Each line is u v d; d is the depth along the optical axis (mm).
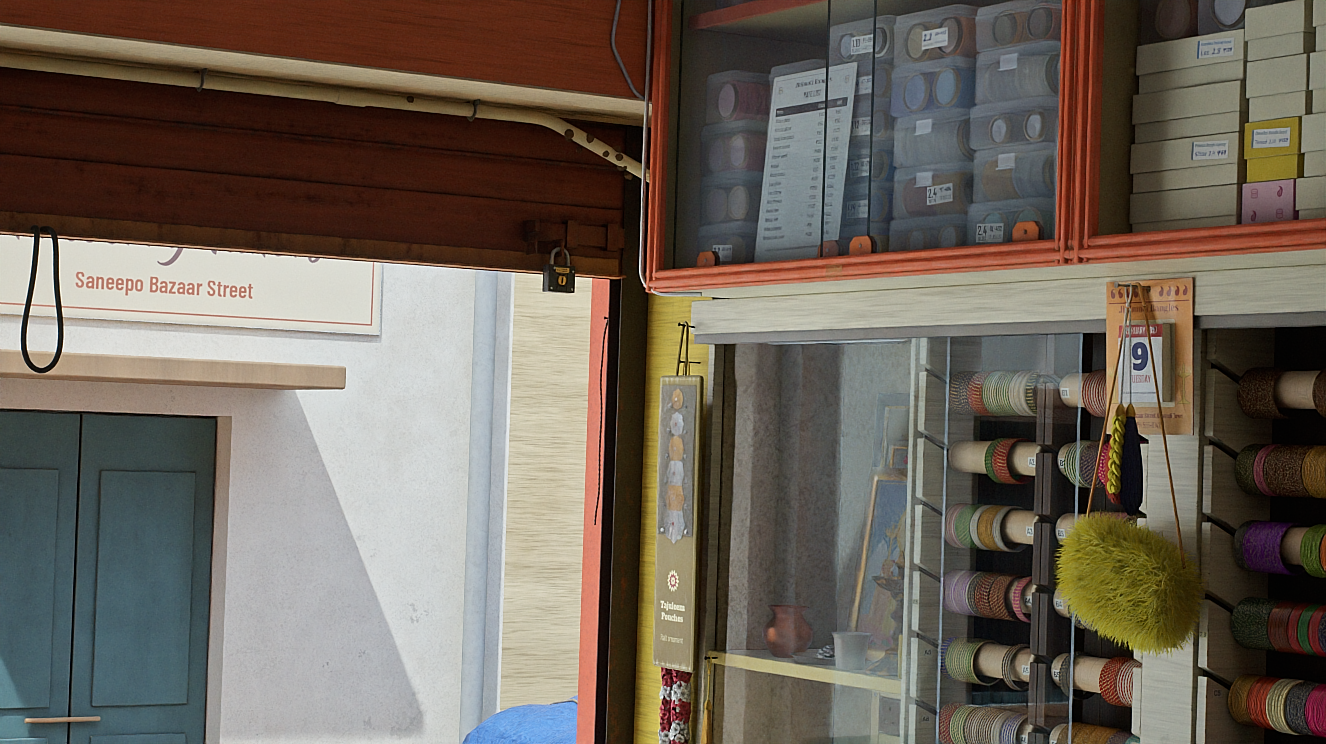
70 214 3824
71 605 8552
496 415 9289
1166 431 3206
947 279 3469
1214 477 3189
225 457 8772
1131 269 3177
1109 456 3216
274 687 8815
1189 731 3196
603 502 4360
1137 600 3160
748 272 3738
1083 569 3223
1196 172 3049
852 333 3792
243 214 3974
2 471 8416
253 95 3985
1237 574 3210
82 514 8574
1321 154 2880
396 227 4116
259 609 8787
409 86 3919
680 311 4274
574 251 4294
